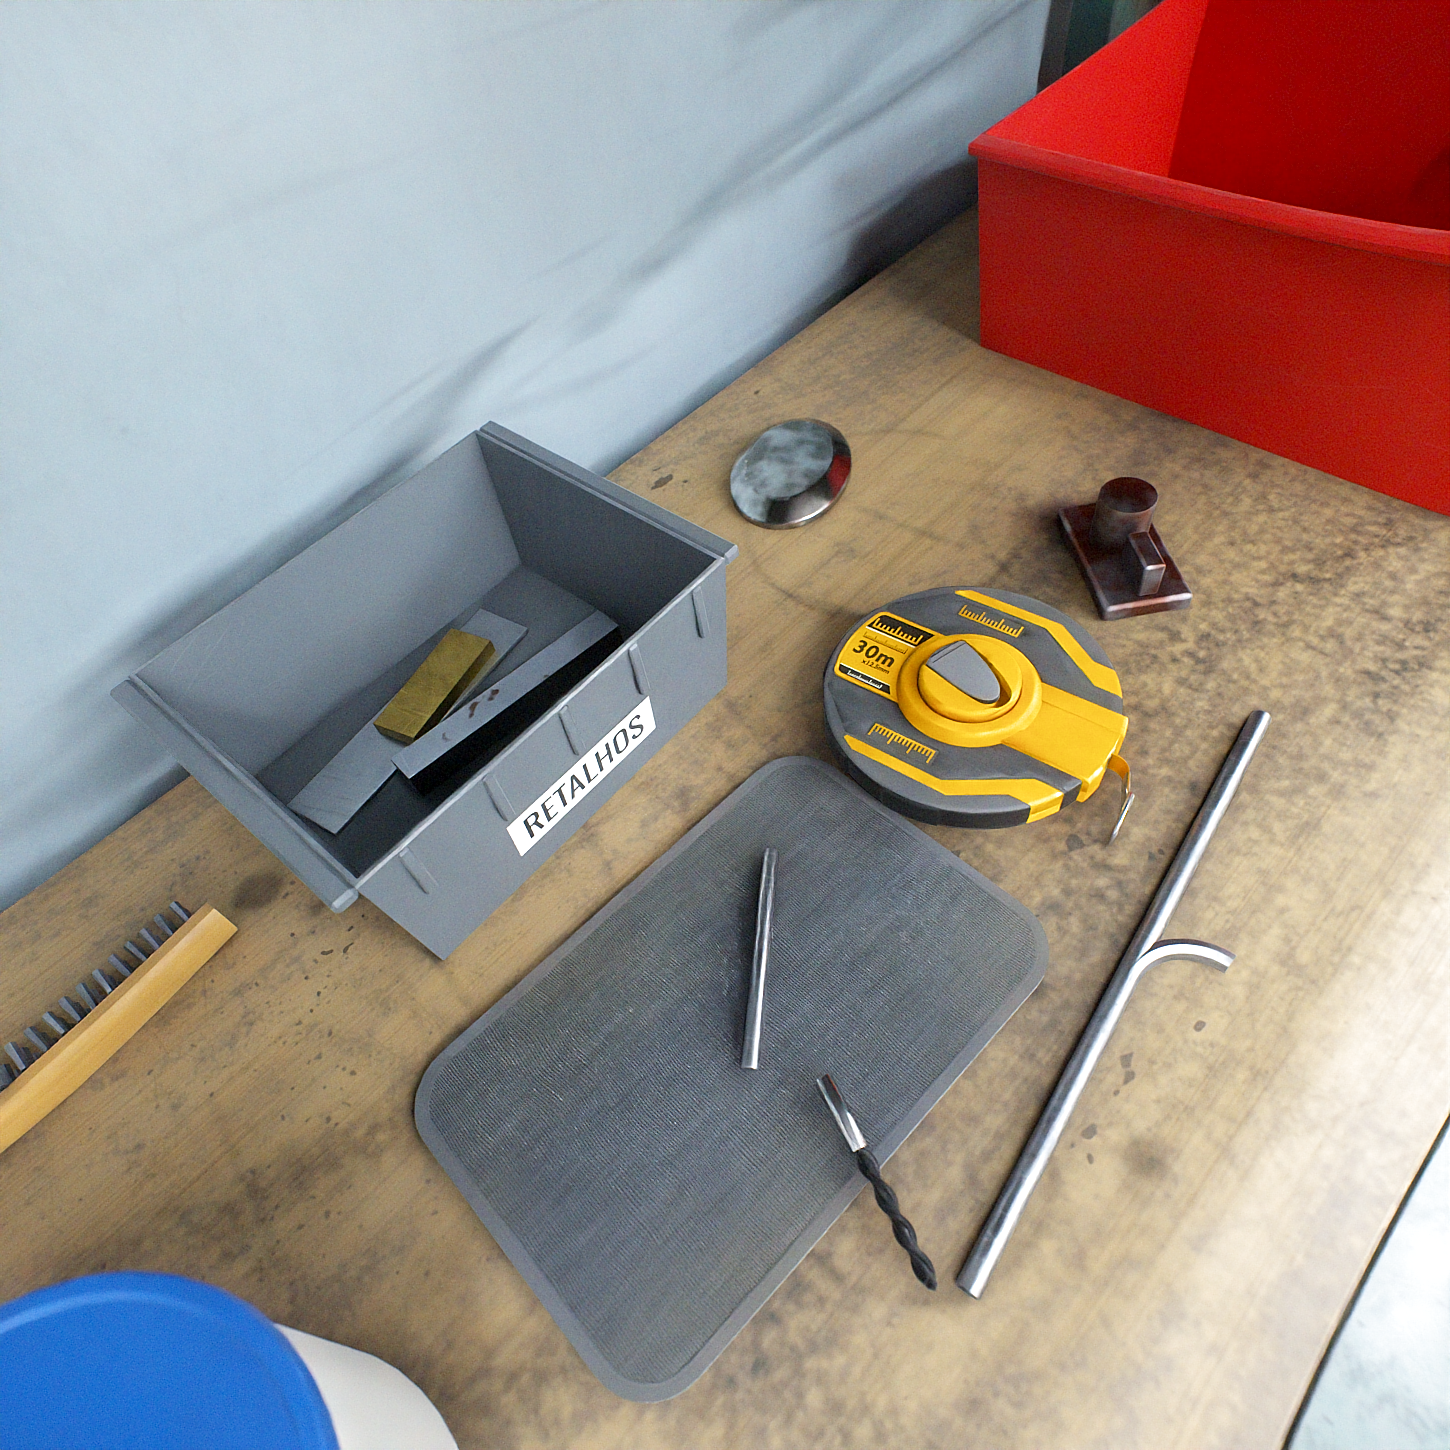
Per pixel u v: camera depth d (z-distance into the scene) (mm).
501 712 557
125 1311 294
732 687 577
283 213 500
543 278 630
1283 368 592
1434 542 575
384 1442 313
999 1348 370
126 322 474
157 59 438
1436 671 523
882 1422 362
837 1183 408
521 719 572
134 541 529
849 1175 409
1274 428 623
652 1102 436
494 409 653
